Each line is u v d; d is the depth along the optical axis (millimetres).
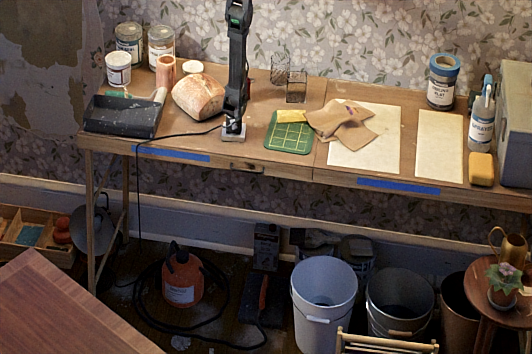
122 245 4204
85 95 3979
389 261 4093
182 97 3436
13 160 4204
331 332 3639
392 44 3633
